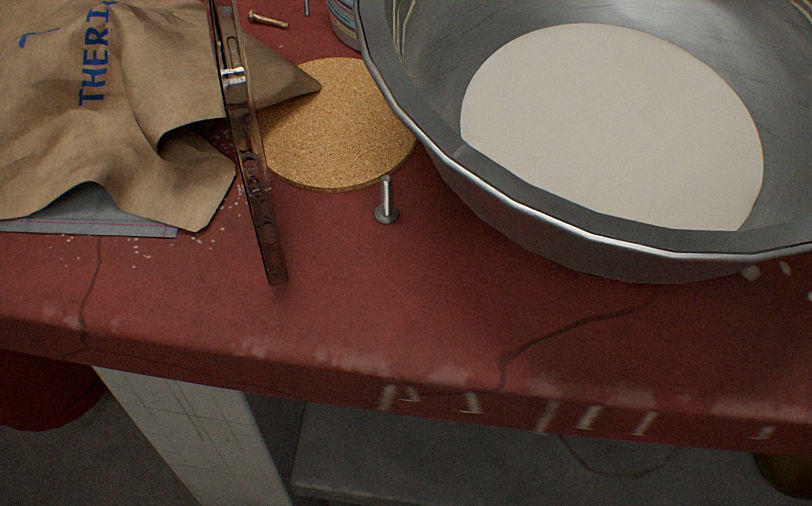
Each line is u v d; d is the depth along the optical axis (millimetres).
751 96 460
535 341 403
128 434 1136
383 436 766
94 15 430
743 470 749
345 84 487
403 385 402
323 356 398
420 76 433
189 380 440
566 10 492
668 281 358
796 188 408
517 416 418
